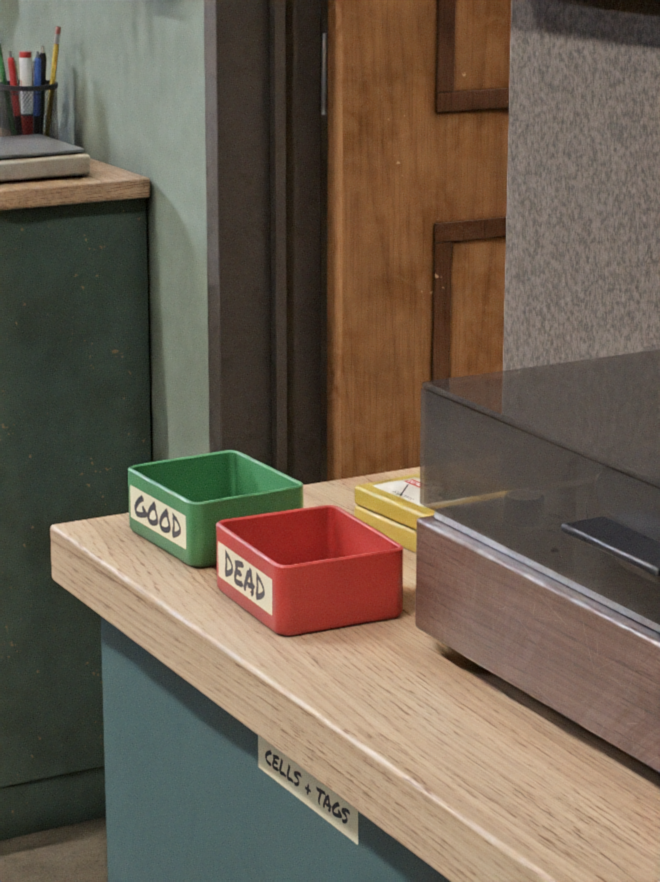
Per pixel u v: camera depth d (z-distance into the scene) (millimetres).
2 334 2941
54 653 3090
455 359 2948
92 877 3017
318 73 2814
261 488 1542
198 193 2863
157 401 3059
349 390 2887
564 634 1183
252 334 2857
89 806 3179
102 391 3031
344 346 2868
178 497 1467
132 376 3047
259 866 1379
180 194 2910
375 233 2849
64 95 3205
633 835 1091
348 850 1271
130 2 2968
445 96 2841
